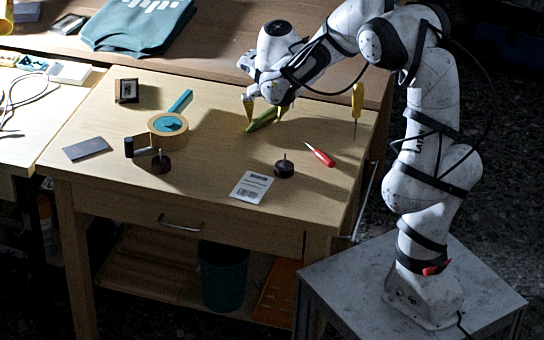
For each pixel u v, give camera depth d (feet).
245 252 9.004
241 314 9.114
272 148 8.166
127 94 8.672
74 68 9.211
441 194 6.611
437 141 6.423
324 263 7.628
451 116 6.372
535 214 11.506
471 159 6.743
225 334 9.775
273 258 9.764
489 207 11.586
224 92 8.842
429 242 6.894
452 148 6.774
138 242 9.732
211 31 9.628
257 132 8.347
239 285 8.952
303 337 7.903
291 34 7.430
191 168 7.901
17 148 8.149
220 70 9.026
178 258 9.565
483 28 13.788
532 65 13.755
